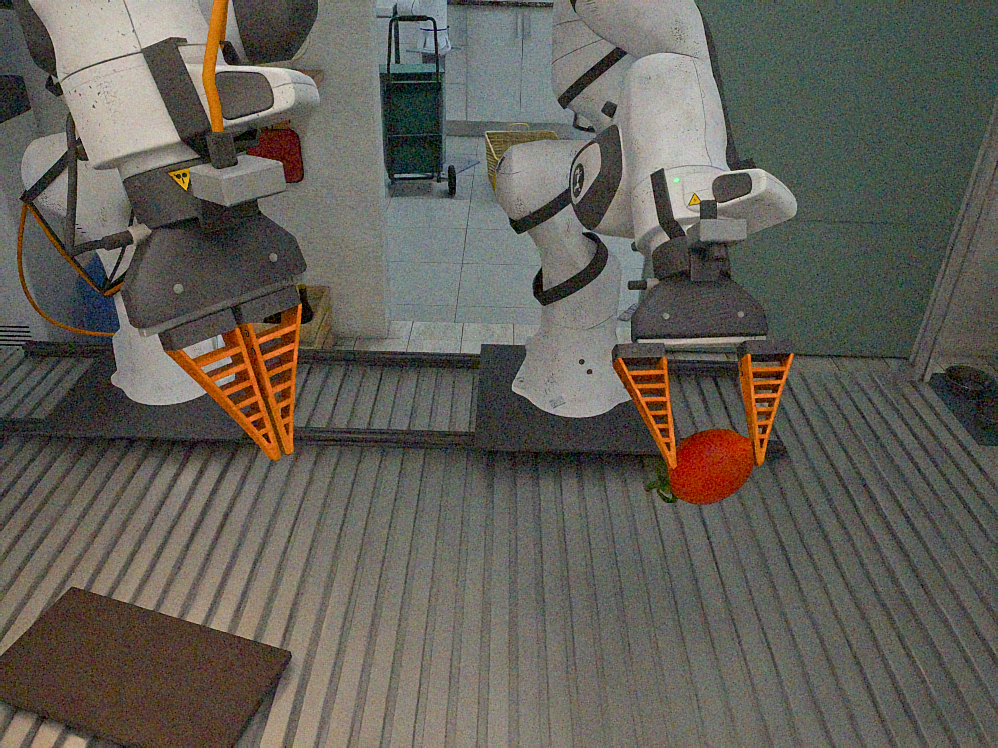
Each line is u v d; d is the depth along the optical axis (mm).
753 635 877
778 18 2453
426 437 1144
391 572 946
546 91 5469
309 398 1261
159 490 1063
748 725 781
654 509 1063
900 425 1233
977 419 2697
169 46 400
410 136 4369
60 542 976
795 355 3093
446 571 950
